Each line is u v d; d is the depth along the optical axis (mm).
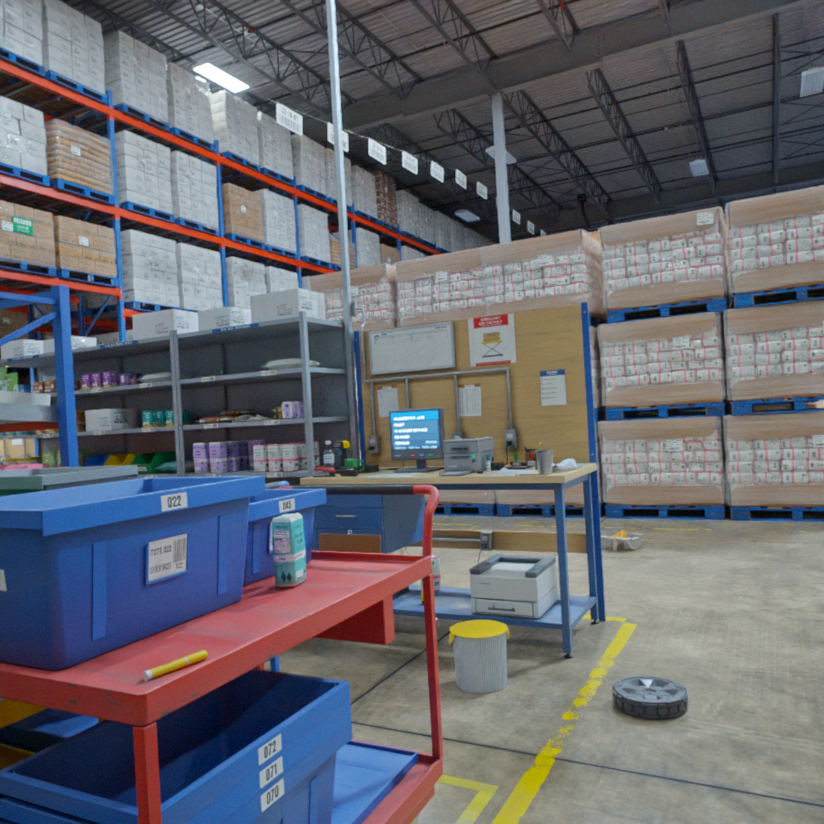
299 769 1456
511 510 8291
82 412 5794
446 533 4494
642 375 7599
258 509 1857
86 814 1174
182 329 5077
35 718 2504
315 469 4158
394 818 1740
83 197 10984
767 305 7008
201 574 1569
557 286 7960
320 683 1657
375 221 19198
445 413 4476
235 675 1254
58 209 11811
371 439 4674
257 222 14663
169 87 12768
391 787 1882
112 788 1476
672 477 7471
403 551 6233
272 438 5111
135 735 1076
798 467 6915
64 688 1146
